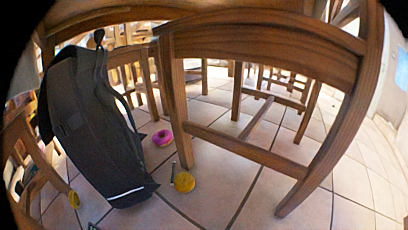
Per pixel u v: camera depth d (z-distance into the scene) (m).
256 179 0.451
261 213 0.353
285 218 0.333
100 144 0.197
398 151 0.449
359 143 0.631
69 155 0.154
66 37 0.151
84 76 0.137
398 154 0.443
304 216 0.328
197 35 0.179
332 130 0.161
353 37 0.055
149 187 0.334
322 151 0.183
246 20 0.120
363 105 0.096
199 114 0.793
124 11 0.310
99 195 0.350
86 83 0.149
